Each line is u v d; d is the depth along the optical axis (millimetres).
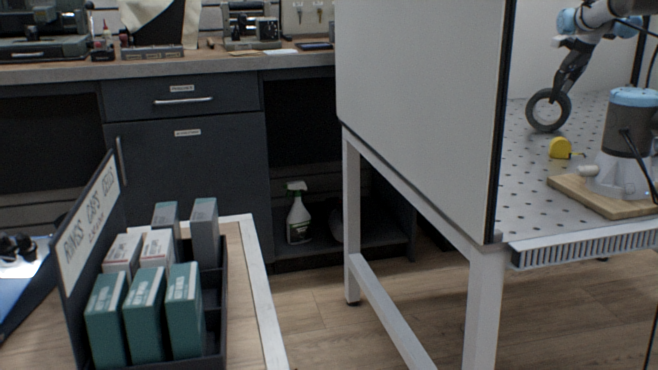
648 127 1074
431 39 1071
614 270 2237
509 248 1000
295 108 2494
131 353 505
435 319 1957
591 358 1755
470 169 981
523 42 1907
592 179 1148
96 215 579
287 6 2149
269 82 2424
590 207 1109
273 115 2481
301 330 1915
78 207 523
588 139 1526
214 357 512
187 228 836
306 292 2133
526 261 984
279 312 2015
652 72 2005
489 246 985
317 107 2516
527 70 1950
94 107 2291
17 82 1690
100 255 584
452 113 1023
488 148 914
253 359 558
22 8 1933
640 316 1953
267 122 2486
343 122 1763
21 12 1916
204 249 661
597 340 1836
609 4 1154
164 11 1943
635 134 1078
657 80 1988
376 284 1768
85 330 515
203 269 671
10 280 637
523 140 1530
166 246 591
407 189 1328
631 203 1092
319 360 1770
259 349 572
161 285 532
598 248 1020
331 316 1986
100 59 1784
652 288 2114
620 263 2287
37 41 1841
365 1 1413
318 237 2335
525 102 1924
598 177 1134
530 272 2235
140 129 1843
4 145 2262
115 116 1810
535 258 985
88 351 519
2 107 2210
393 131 1328
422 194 1215
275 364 550
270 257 2131
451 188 1063
